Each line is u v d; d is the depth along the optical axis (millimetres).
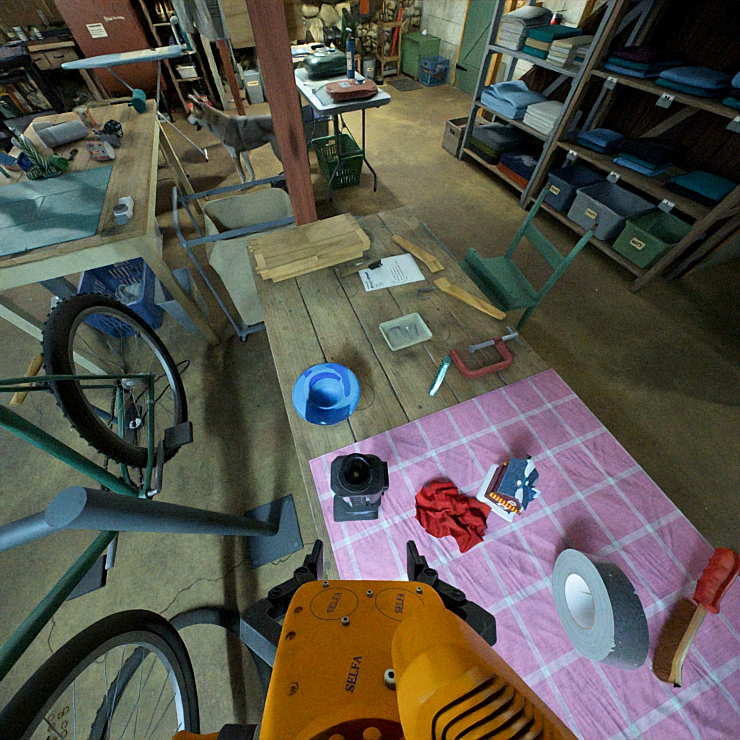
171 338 1914
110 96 4179
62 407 726
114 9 3220
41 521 402
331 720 95
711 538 1192
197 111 2433
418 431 650
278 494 1355
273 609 186
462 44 4112
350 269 941
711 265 2034
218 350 1841
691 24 1621
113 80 3636
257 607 185
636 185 1761
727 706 410
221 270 1423
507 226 2440
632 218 1893
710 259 1933
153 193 1557
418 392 705
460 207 2630
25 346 1929
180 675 794
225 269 1422
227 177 3151
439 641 75
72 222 1201
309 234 996
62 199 1315
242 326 1945
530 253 2234
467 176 2939
